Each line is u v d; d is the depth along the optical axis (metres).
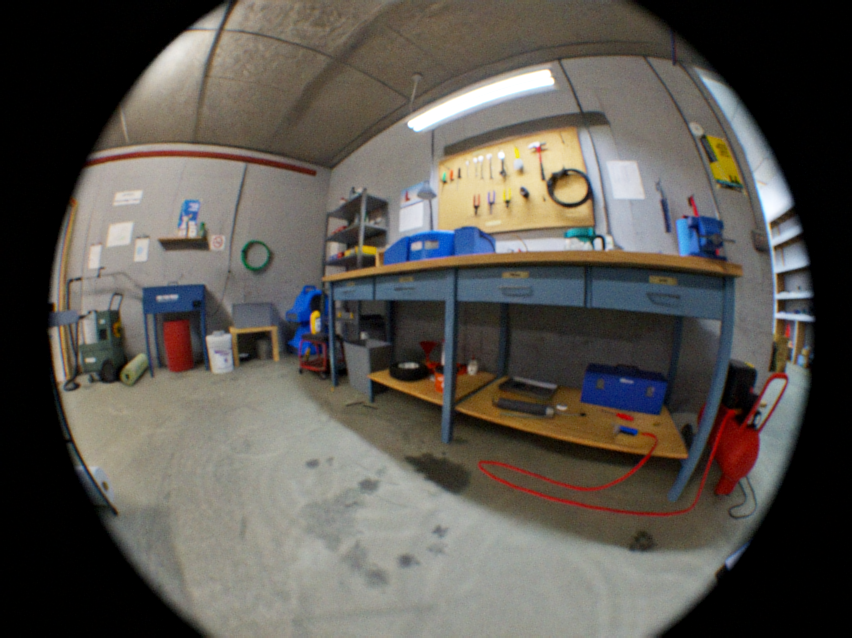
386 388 1.820
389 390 1.853
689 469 0.383
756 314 0.402
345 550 0.460
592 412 0.944
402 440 1.146
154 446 0.507
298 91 1.324
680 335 0.807
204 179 1.664
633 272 0.581
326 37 0.732
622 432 0.705
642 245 0.965
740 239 0.436
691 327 0.791
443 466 0.939
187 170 1.406
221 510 0.430
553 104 1.101
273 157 2.365
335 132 2.221
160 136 0.753
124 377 0.792
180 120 0.790
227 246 2.183
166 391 1.077
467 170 1.620
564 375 1.361
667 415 0.734
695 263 0.382
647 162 0.804
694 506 0.301
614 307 0.639
